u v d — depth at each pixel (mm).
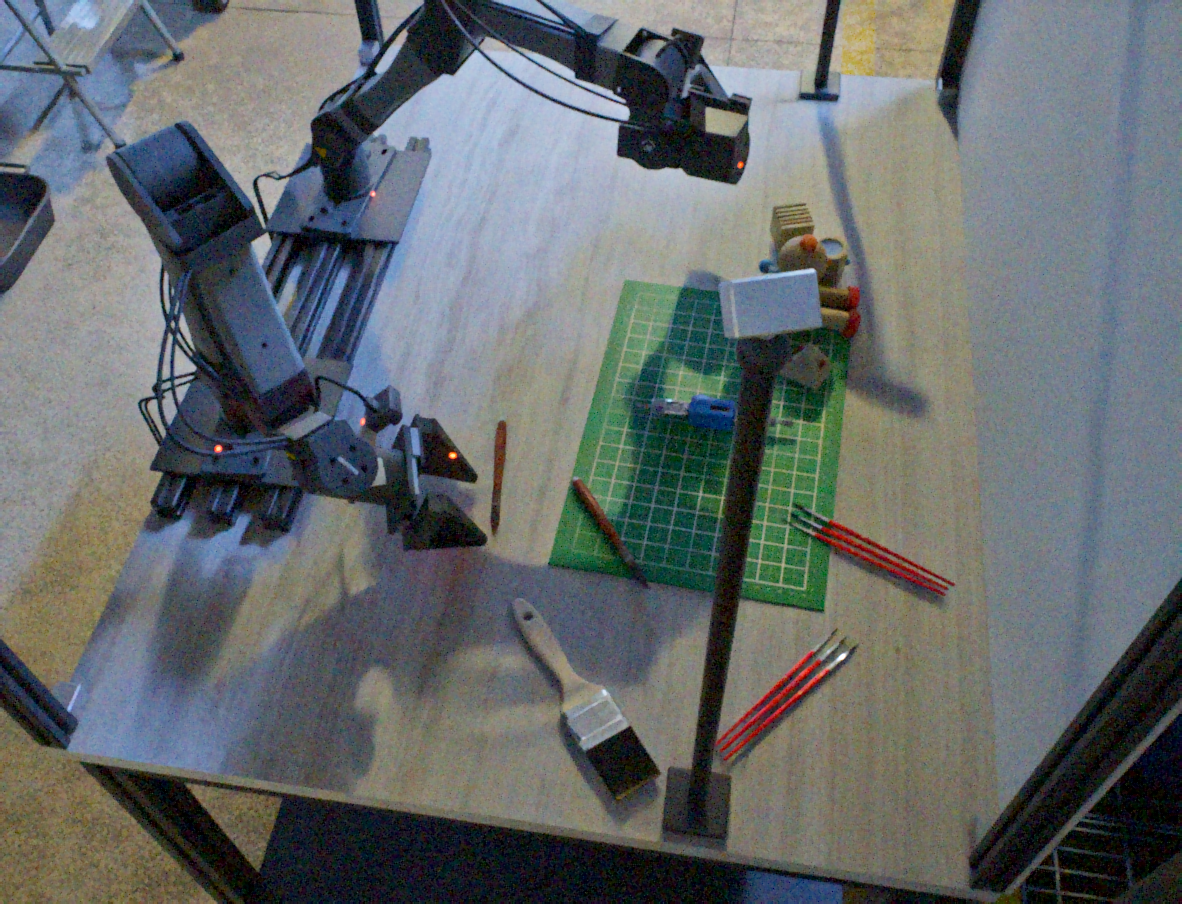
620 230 1576
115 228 2833
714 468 1320
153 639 1212
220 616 1227
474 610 1220
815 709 1138
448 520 1208
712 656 823
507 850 1630
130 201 1038
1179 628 641
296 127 3056
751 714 1137
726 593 748
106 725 1154
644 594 1224
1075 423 968
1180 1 832
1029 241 1190
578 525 1278
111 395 2498
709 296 1489
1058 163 1111
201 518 1306
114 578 2210
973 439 1335
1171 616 661
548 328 1468
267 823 1906
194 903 1831
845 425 1354
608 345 1443
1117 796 1682
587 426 1364
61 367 2554
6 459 2399
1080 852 1637
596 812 1082
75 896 1844
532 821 1079
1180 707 706
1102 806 1832
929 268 1509
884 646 1177
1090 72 1038
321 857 1634
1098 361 926
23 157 3019
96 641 1213
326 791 1108
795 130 1695
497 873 1611
